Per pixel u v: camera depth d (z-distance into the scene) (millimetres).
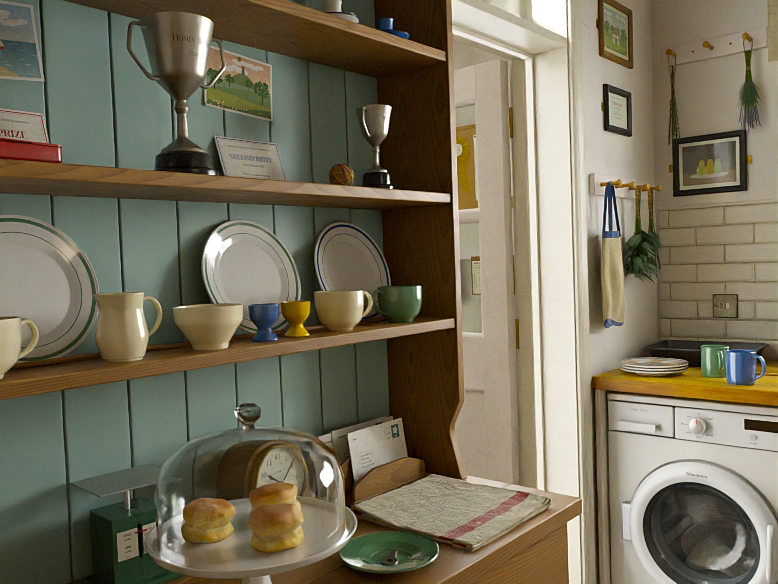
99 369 905
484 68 2413
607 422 2427
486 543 1149
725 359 2258
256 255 1302
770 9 2476
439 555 1113
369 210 1551
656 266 2645
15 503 1004
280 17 1158
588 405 2349
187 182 1000
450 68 1457
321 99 1444
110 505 1073
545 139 2339
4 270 975
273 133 1351
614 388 2329
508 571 1185
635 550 2334
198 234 1228
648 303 2779
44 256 1020
